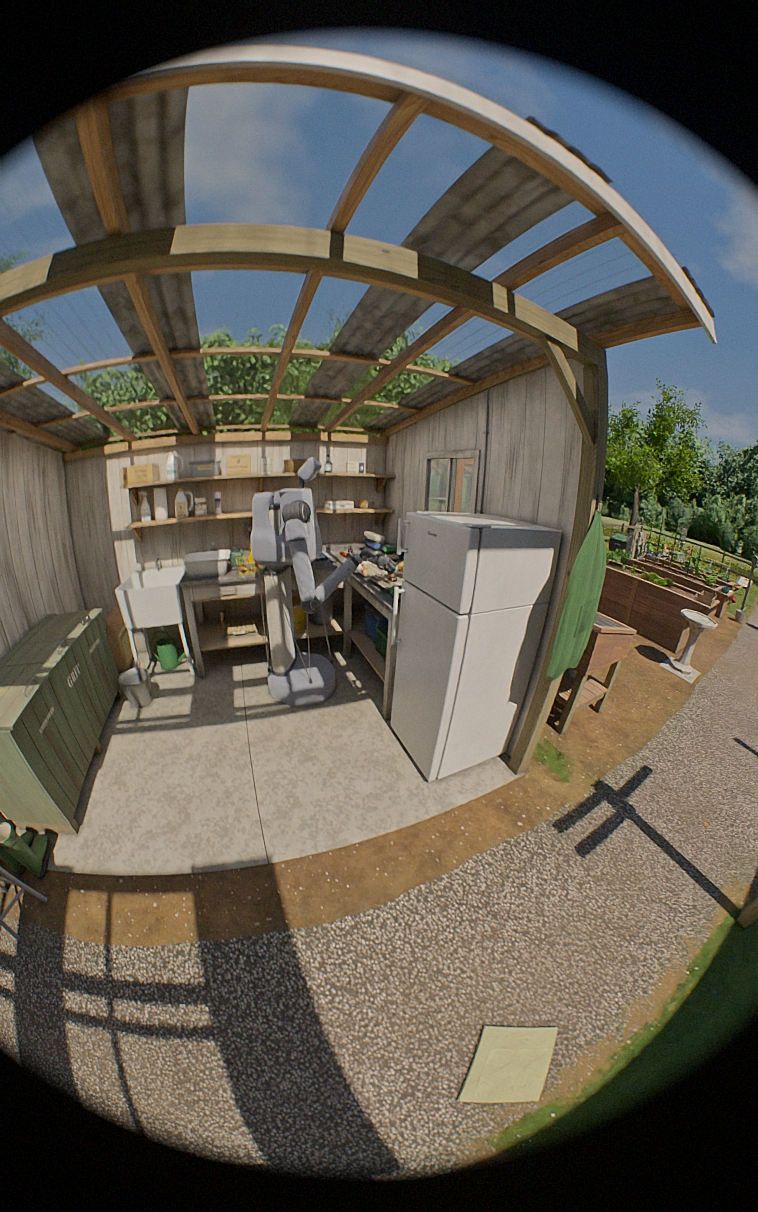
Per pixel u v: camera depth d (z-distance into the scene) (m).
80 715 1.515
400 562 2.903
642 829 1.214
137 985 0.521
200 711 2.264
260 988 0.675
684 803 1.264
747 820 0.896
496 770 1.834
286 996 0.659
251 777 1.752
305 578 1.992
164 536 2.712
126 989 0.481
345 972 0.785
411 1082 0.304
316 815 1.546
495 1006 0.581
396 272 0.645
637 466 12.398
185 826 1.361
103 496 2.360
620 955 0.611
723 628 3.820
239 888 1.104
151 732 1.976
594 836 1.273
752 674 2.408
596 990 0.501
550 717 2.284
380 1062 0.401
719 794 1.198
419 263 0.647
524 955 0.775
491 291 0.741
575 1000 0.496
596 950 0.685
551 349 0.903
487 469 1.897
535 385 1.399
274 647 2.389
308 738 2.109
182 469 2.476
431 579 1.546
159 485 2.540
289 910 1.038
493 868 1.223
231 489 2.803
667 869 0.918
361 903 1.095
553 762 1.851
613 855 1.128
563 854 1.220
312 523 2.119
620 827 1.277
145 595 2.290
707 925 0.490
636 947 0.610
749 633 3.577
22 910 0.546
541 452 1.481
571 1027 0.380
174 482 2.445
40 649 1.417
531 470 1.571
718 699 2.140
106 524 2.454
